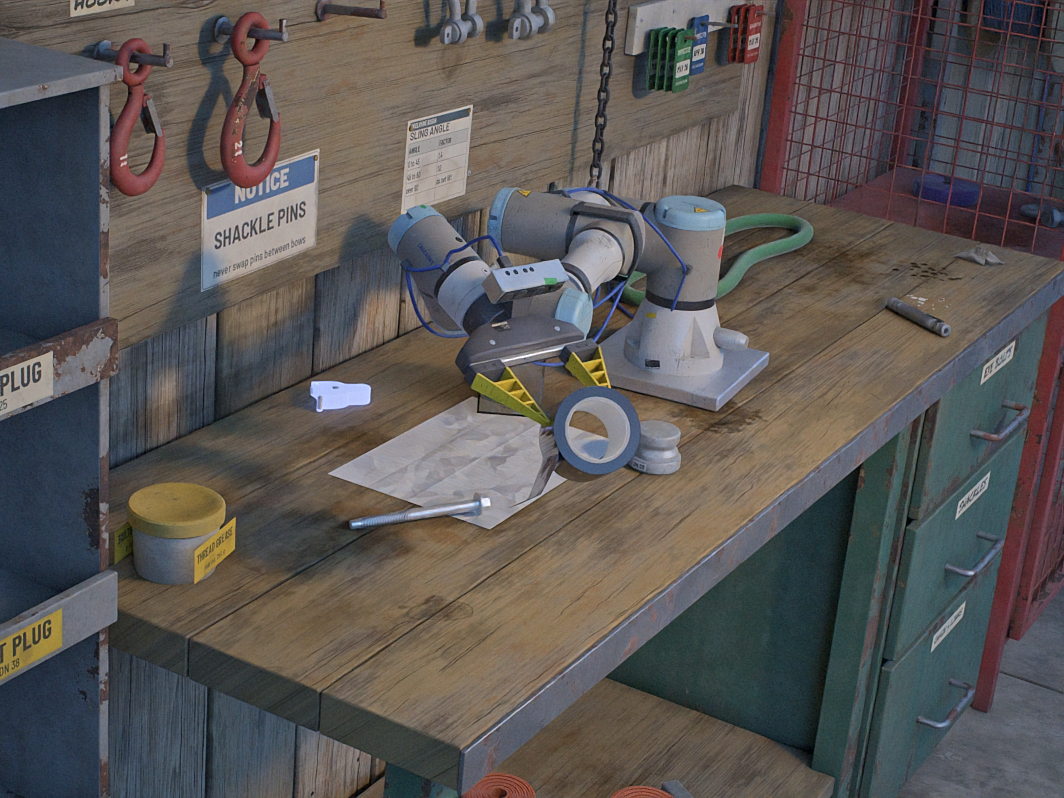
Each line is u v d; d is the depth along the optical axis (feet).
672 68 9.485
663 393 7.991
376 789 9.119
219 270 7.114
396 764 5.616
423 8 7.823
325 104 7.417
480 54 8.293
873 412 8.068
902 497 9.098
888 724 9.659
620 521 6.905
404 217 6.619
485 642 6.029
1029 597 11.515
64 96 5.025
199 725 8.006
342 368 8.023
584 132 9.300
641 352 8.118
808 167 11.341
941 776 11.042
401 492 6.967
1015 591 12.236
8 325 5.379
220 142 6.738
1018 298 9.627
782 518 7.278
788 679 9.711
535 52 8.693
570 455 6.079
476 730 5.562
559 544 6.697
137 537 6.185
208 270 7.058
